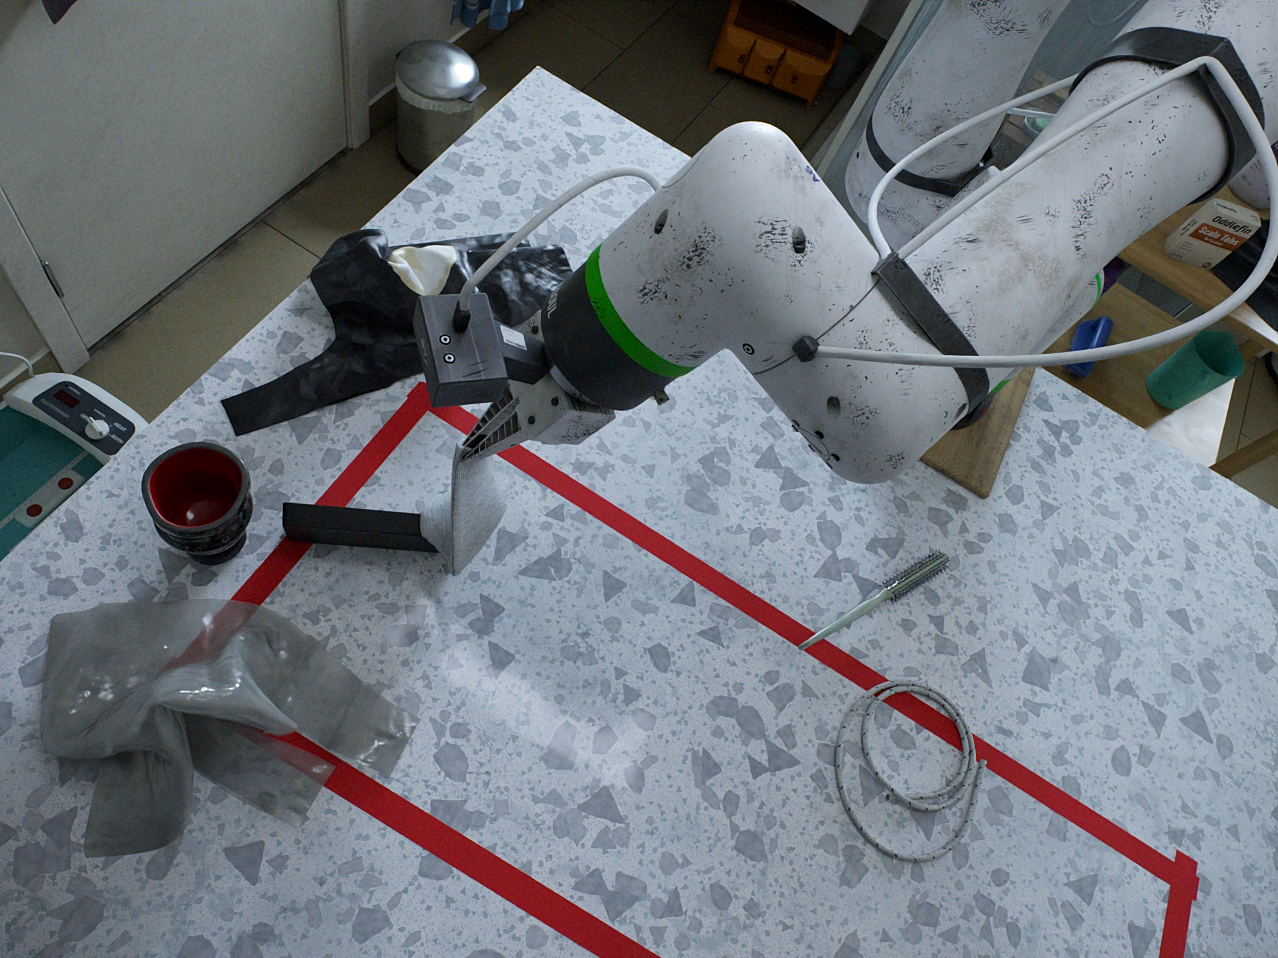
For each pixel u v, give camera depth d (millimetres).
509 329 579
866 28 2790
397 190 2168
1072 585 1033
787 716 876
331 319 959
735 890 790
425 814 758
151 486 724
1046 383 1174
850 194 993
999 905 841
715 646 892
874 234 539
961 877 844
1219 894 900
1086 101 536
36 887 672
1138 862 894
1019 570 1025
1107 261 542
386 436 911
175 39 1524
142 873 692
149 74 1518
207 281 1927
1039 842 879
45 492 1609
